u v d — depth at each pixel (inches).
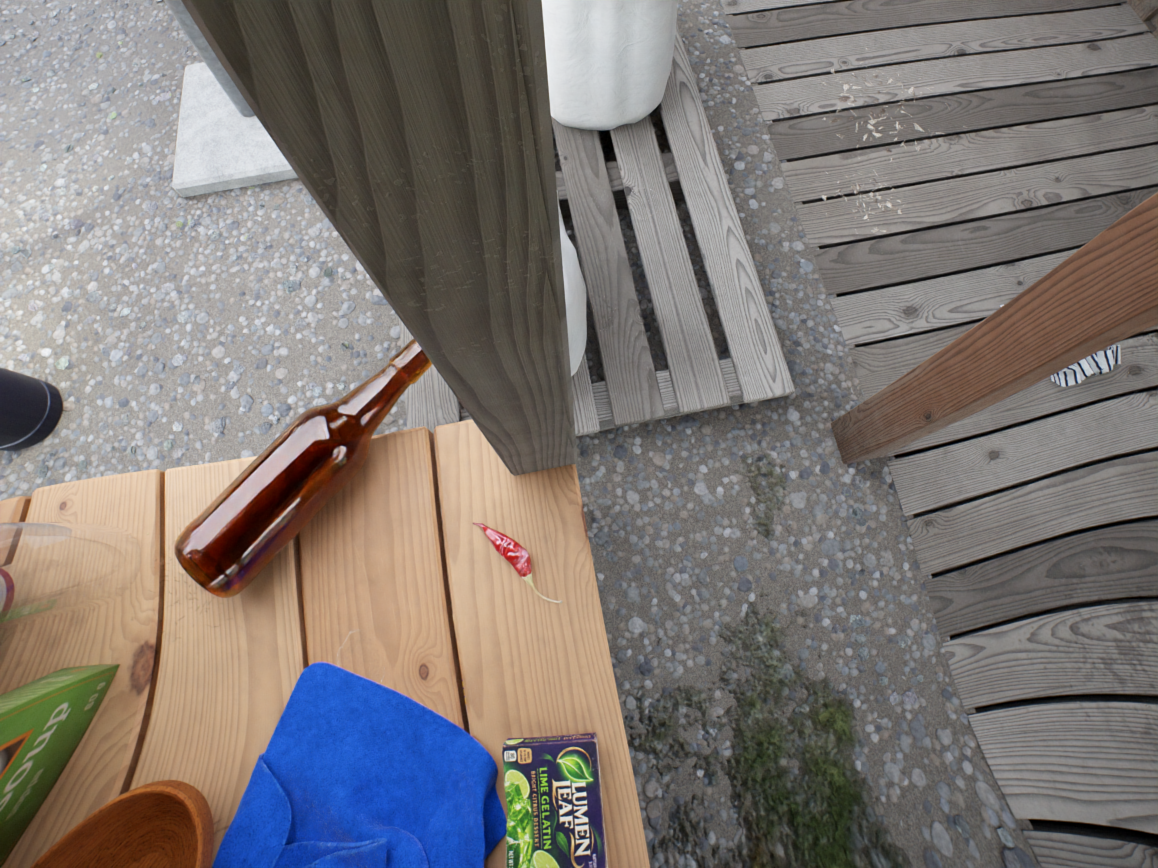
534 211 7.48
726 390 54.39
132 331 61.09
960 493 55.25
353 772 19.49
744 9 77.72
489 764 19.49
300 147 5.76
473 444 24.33
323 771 19.51
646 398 54.07
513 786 18.84
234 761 20.02
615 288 58.07
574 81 57.18
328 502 23.45
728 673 49.83
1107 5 79.55
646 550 53.69
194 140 67.10
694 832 45.29
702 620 51.50
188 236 65.30
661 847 44.95
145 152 69.48
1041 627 50.66
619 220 66.24
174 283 63.19
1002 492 55.36
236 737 20.26
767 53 74.99
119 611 21.73
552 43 54.25
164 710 20.58
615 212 61.23
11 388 52.46
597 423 53.23
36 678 21.12
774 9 78.09
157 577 22.26
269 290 62.96
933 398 40.96
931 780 46.72
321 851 18.86
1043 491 55.12
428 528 23.13
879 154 69.44
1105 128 71.33
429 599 22.17
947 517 54.44
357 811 19.08
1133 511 54.37
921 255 64.61
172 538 22.76
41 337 60.69
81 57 75.26
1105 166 69.19
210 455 56.48
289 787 19.51
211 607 21.83
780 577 52.80
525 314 10.22
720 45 75.60
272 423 57.75
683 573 52.97
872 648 50.37
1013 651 49.96
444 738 20.21
